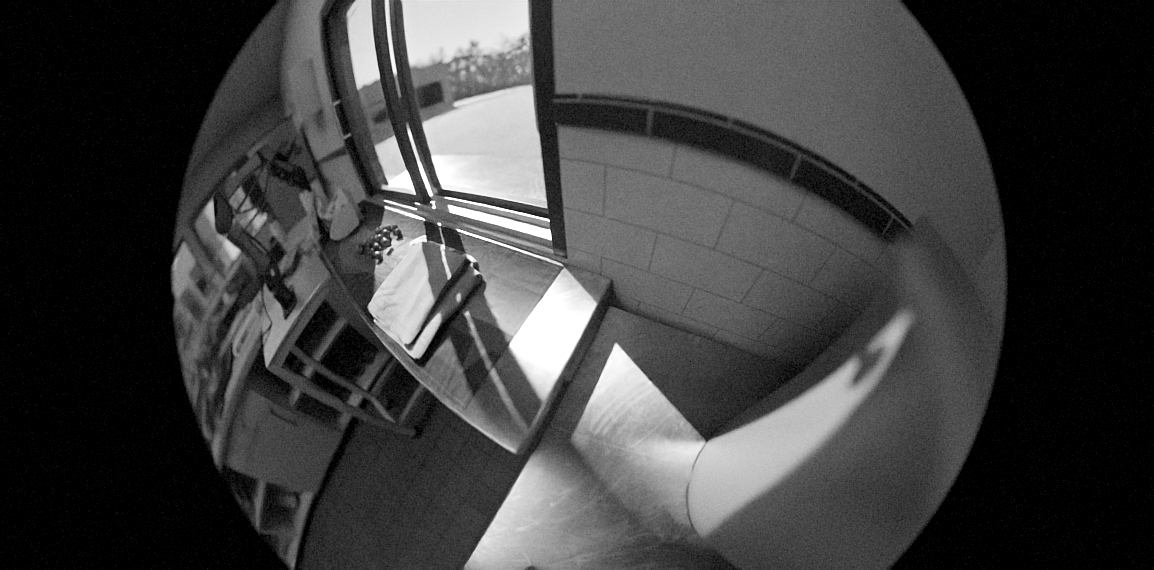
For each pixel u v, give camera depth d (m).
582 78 0.191
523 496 0.214
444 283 0.336
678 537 0.167
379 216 0.576
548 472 0.240
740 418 0.215
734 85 0.139
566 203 0.326
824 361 0.114
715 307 0.341
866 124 0.080
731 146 0.176
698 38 0.120
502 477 0.825
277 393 0.340
